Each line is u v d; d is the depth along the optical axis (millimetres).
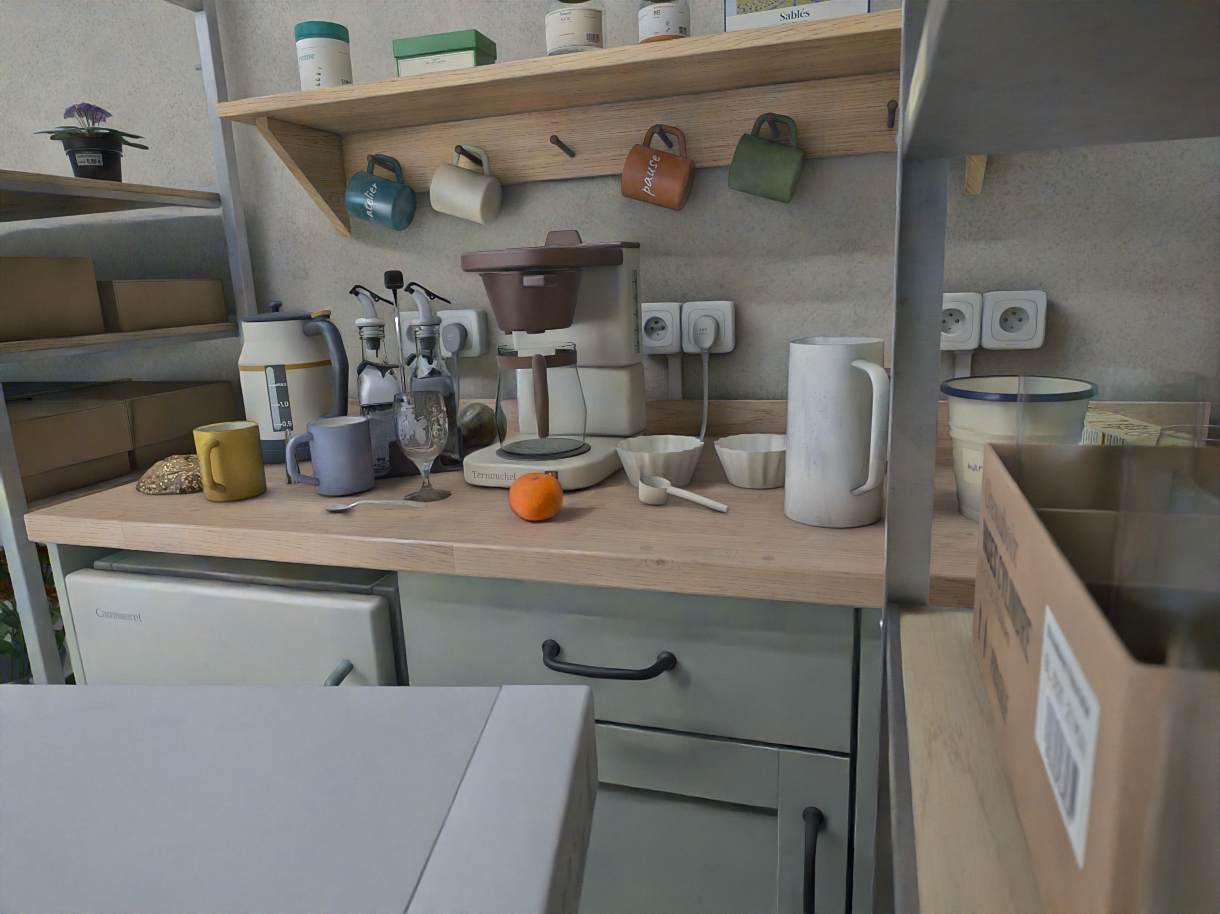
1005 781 432
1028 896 353
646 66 1064
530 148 1334
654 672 794
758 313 1299
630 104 1269
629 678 791
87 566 1106
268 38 1454
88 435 1284
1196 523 434
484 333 1441
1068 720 313
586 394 1174
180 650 1009
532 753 507
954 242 1189
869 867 805
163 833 444
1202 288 1107
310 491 1088
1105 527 448
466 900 388
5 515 1113
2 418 1097
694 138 1251
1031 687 385
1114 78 345
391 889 396
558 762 496
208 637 989
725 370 1337
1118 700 255
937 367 621
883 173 1197
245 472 1052
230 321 1559
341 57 1259
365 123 1347
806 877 780
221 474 1039
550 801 459
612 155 1296
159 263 1643
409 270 1473
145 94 1562
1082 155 1115
